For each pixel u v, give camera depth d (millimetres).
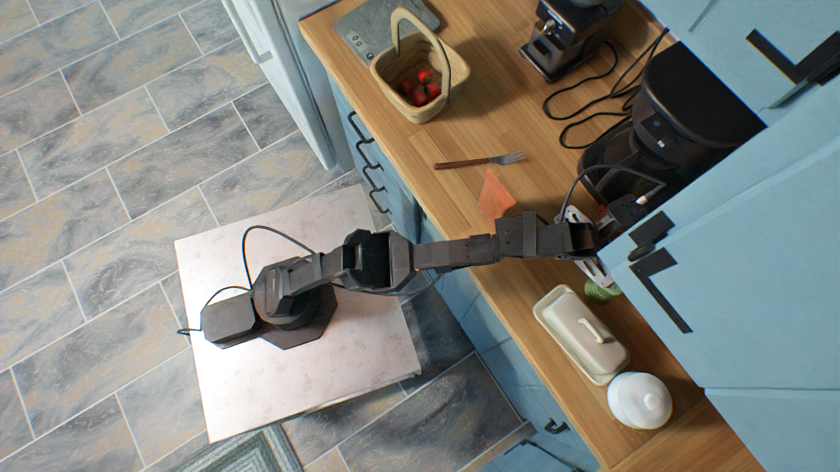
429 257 758
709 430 850
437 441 1684
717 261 340
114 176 2044
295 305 1013
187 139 2098
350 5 1177
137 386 1761
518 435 1686
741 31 535
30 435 1712
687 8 578
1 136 2117
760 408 390
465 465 1659
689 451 840
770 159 284
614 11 961
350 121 1229
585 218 804
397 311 1087
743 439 439
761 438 413
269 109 2142
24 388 1765
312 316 1077
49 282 1896
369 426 1703
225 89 2180
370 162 1502
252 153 2070
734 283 337
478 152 1039
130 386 1761
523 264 955
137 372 1777
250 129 2110
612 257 514
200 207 1991
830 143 231
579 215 811
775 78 530
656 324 466
